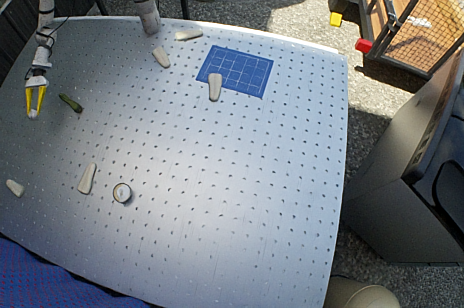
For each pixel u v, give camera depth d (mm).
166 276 847
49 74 1115
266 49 1175
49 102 1060
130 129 1022
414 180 835
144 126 1028
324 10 2407
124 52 1155
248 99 1081
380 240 1391
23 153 971
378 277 1583
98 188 939
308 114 1068
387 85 2118
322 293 839
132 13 2318
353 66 2164
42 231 866
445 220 816
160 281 840
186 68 1125
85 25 1229
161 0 2385
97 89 1084
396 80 2147
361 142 1918
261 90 1095
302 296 836
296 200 951
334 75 1142
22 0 1341
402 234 1145
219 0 2388
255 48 1175
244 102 1075
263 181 970
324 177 982
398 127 1498
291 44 1193
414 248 1130
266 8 2366
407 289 1543
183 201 937
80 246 861
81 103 1059
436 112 963
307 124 1053
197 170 976
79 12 2115
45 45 839
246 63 1140
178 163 983
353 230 1697
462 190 851
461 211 821
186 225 910
